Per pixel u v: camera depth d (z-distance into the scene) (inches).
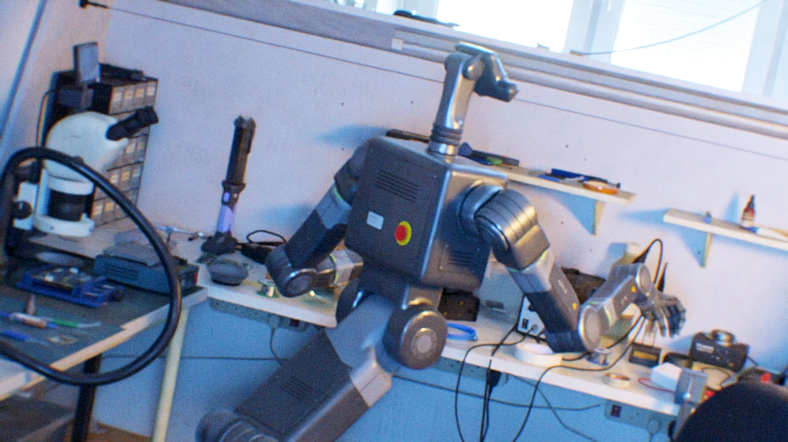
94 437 205.20
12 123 191.64
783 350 195.53
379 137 163.55
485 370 201.63
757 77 306.69
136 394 212.82
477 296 202.40
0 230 147.97
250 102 205.80
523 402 202.56
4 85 191.32
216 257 197.33
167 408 182.87
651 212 197.06
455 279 158.82
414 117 201.76
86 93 168.76
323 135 204.32
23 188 170.43
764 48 305.91
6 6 187.74
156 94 208.20
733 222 194.67
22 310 161.02
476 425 204.06
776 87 306.18
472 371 201.94
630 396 176.44
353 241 164.07
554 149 198.66
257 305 183.94
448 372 202.63
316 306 185.14
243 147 197.36
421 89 201.23
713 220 193.47
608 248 198.54
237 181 197.99
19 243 179.64
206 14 205.82
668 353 185.90
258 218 207.10
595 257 198.96
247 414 160.06
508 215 154.16
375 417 206.60
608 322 166.13
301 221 206.00
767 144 193.51
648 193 196.90
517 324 189.87
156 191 209.50
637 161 196.79
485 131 200.15
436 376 204.47
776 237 189.08
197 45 206.46
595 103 197.11
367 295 164.45
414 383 205.13
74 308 166.85
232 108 206.35
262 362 208.91
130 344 212.30
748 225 191.56
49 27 194.49
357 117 203.21
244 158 198.01
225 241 198.81
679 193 196.16
